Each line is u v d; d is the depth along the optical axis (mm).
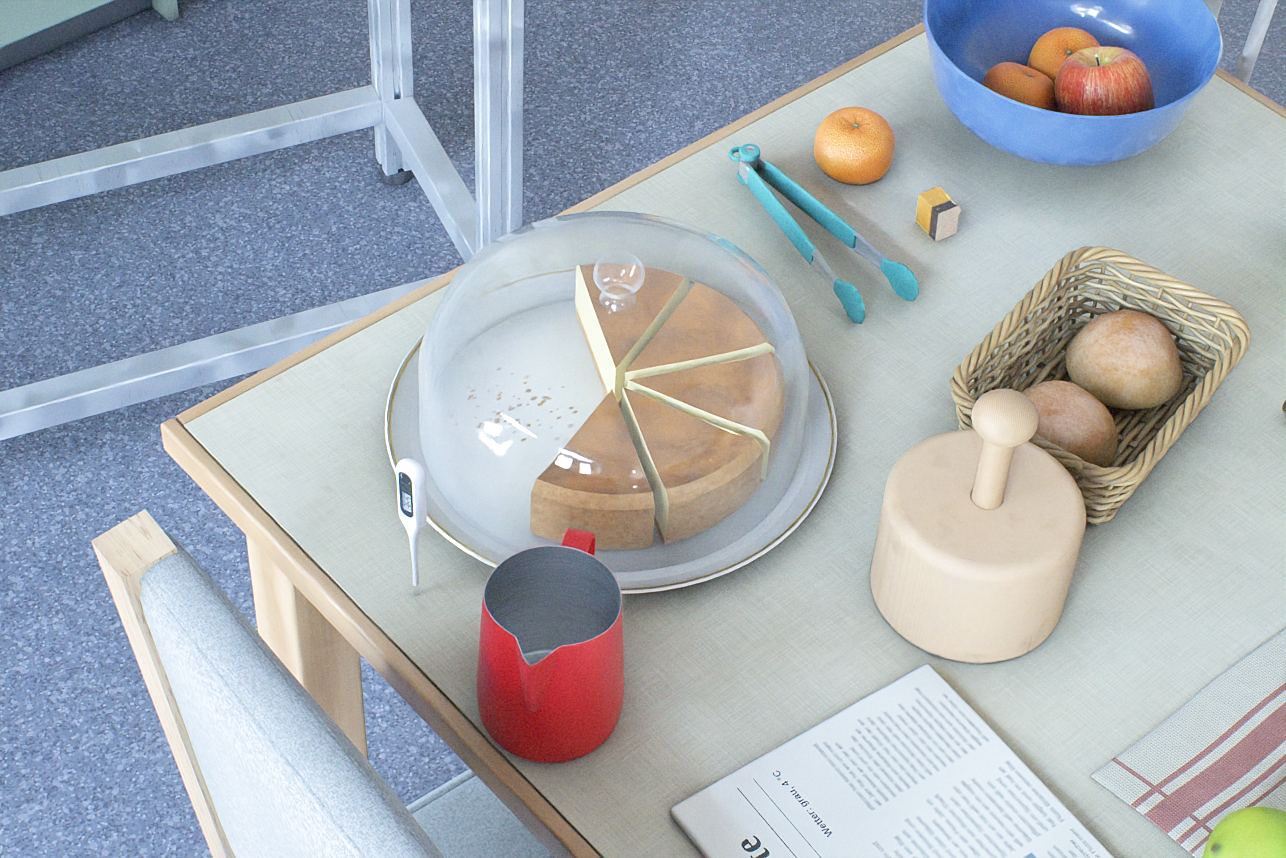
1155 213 1756
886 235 1724
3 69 2983
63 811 2202
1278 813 1297
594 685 1336
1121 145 1712
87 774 2232
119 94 2963
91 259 2743
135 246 2763
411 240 2793
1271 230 1749
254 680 1191
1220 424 1601
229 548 2440
